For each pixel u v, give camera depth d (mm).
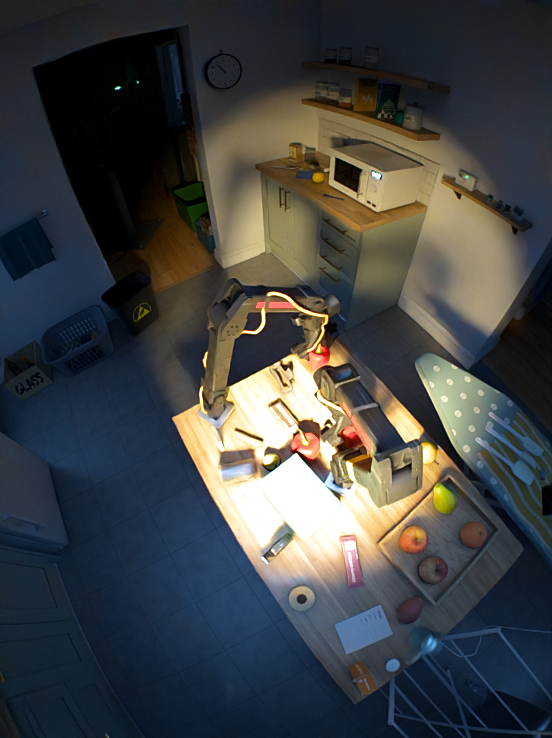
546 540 750
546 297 2688
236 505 842
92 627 1237
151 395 2084
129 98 4317
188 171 3486
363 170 1593
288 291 789
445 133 1397
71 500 1653
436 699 1017
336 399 669
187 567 1484
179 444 1889
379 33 1234
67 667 851
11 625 745
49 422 1951
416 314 2401
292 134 2158
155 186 4046
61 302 2093
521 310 2066
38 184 1417
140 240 3162
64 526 1513
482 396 1059
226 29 1280
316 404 1019
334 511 749
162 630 1278
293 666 1195
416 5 927
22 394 2013
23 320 1965
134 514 1635
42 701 569
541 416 1942
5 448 1321
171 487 1736
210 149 1932
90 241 1922
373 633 635
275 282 2703
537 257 1340
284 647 1255
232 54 1445
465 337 2080
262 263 2859
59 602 1154
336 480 790
